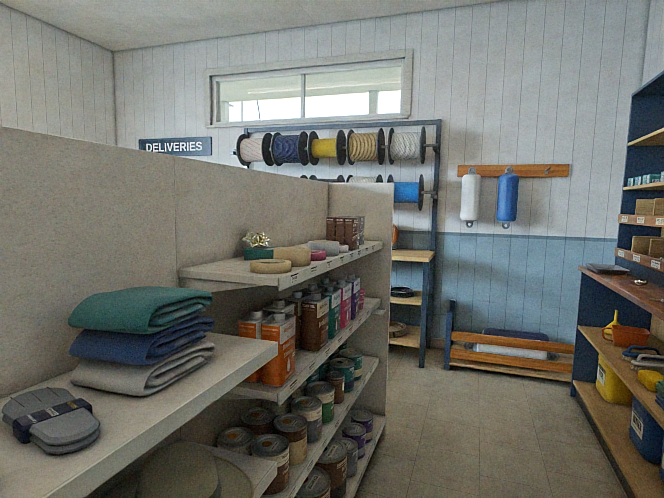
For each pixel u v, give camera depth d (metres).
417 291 3.660
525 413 2.583
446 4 3.378
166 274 1.080
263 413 1.358
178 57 4.335
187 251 1.154
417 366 3.309
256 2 3.410
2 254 0.702
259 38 4.019
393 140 3.365
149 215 1.013
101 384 0.730
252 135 4.149
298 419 1.324
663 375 1.947
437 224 3.652
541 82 3.280
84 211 0.844
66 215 0.808
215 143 4.296
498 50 3.356
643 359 2.094
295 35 3.898
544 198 3.357
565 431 2.382
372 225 2.158
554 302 3.411
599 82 3.155
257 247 1.396
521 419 2.508
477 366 3.176
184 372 0.814
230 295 1.373
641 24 3.035
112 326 0.710
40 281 0.766
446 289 3.683
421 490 1.861
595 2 3.112
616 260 2.649
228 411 1.402
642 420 1.953
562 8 3.184
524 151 3.369
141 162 0.979
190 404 0.717
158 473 0.865
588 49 3.156
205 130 4.318
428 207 3.662
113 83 4.630
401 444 2.218
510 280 3.503
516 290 3.496
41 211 0.761
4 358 0.714
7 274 0.711
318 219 2.100
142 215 0.991
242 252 1.429
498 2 3.321
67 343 0.825
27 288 0.745
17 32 3.653
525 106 3.334
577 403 2.731
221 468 1.023
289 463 1.268
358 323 1.767
